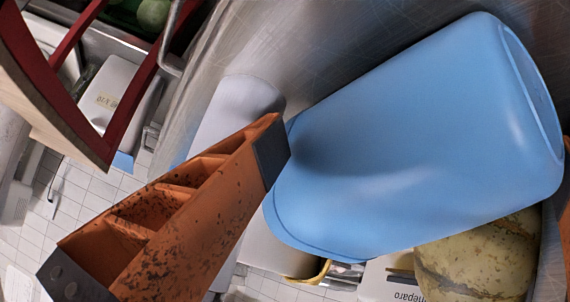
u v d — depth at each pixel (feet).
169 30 0.781
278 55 0.363
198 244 0.223
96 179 3.884
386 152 0.219
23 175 2.729
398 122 0.208
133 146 2.819
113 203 3.971
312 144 0.320
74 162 3.722
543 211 0.235
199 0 2.060
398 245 0.303
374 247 0.323
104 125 2.644
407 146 0.202
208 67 0.426
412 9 0.234
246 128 0.308
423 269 0.420
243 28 0.329
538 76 0.191
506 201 0.170
